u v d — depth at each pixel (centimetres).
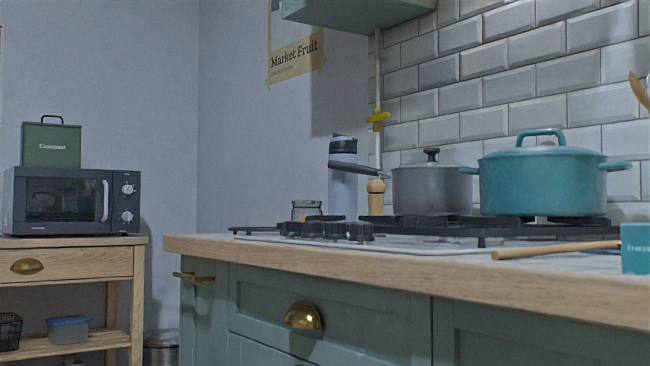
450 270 67.6
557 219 108.7
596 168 103.5
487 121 144.4
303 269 93.6
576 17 126.0
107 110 278.1
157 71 291.1
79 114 271.6
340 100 197.7
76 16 272.6
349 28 177.3
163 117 291.8
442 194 127.3
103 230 234.5
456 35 153.8
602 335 57.0
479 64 147.1
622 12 117.7
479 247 84.9
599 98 120.9
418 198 128.3
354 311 90.5
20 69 259.8
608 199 118.9
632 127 115.2
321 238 112.9
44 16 265.7
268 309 112.8
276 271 109.1
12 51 258.5
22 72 260.2
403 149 170.0
